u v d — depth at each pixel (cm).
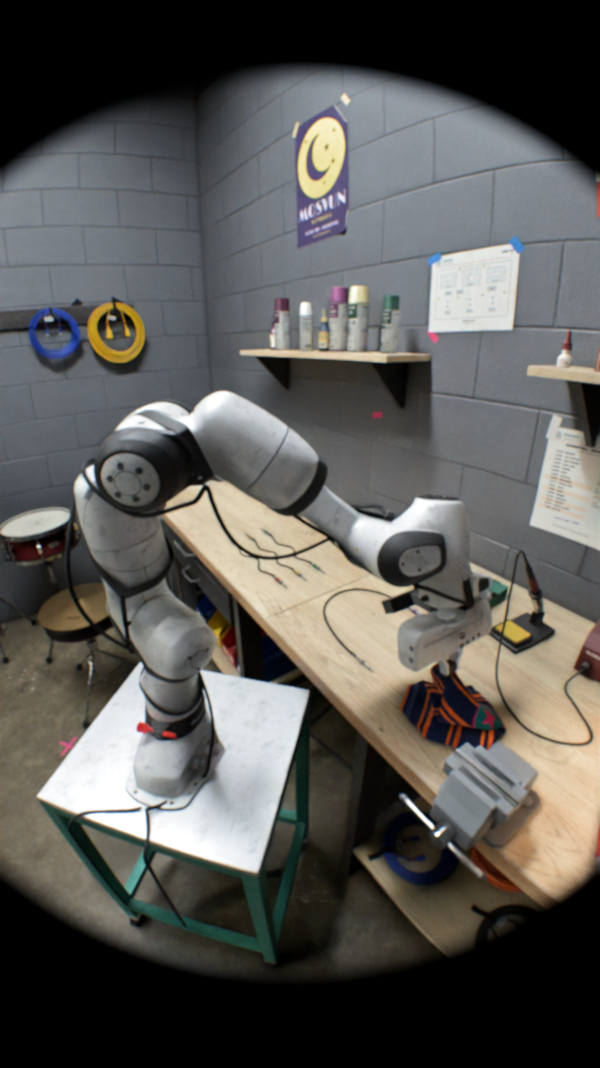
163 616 63.9
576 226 78.7
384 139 111.6
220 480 274.1
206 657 63.7
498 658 84.6
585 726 71.6
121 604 59.7
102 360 224.8
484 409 112.9
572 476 96.6
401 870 103.5
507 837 53.4
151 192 204.6
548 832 54.3
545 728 72.2
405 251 119.5
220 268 219.2
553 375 77.1
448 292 111.5
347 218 134.6
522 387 101.9
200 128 198.4
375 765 95.9
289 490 52.0
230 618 144.8
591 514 94.8
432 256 112.3
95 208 193.0
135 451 44.0
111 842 129.2
